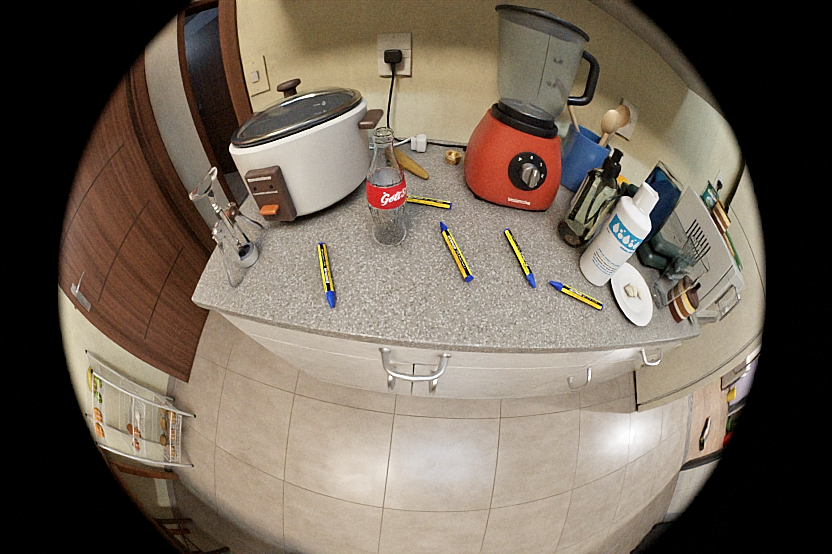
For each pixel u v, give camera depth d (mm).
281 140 246
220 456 740
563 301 320
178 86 473
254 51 293
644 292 316
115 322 389
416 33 316
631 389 946
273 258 354
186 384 924
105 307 319
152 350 659
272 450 834
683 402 747
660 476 462
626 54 163
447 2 230
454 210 410
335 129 276
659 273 357
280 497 691
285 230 386
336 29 296
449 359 401
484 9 230
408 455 884
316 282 332
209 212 1267
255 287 325
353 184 381
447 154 479
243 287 325
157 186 603
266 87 404
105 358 300
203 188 1140
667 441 626
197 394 909
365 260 352
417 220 395
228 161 1965
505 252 364
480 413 985
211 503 516
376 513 711
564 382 617
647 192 183
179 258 894
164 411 656
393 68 385
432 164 489
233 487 650
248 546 399
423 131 555
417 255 357
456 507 730
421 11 260
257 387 1001
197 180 1055
